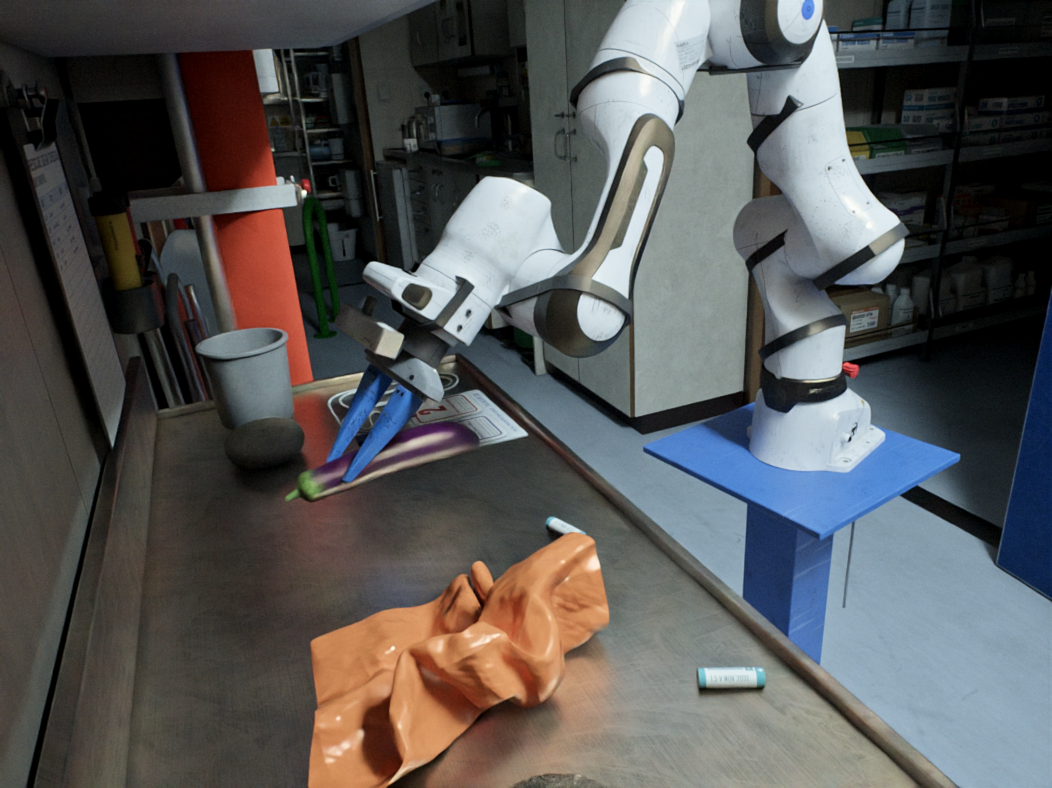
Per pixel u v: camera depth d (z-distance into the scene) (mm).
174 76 1033
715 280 2721
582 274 728
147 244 1531
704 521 2239
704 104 2473
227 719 564
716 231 2654
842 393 1105
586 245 747
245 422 1055
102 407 764
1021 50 2982
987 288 3487
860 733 518
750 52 819
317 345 4093
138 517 785
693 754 510
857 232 945
